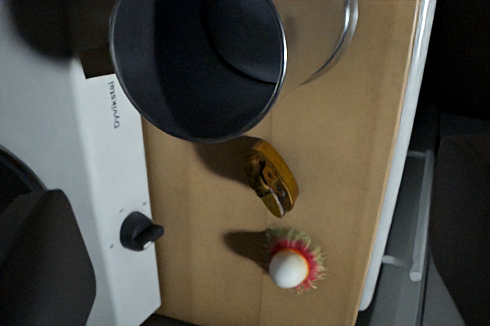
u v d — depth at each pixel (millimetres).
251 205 407
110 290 446
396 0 258
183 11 277
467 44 910
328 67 300
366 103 309
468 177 57
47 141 360
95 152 356
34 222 66
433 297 559
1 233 65
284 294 455
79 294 80
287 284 399
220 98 282
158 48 257
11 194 403
